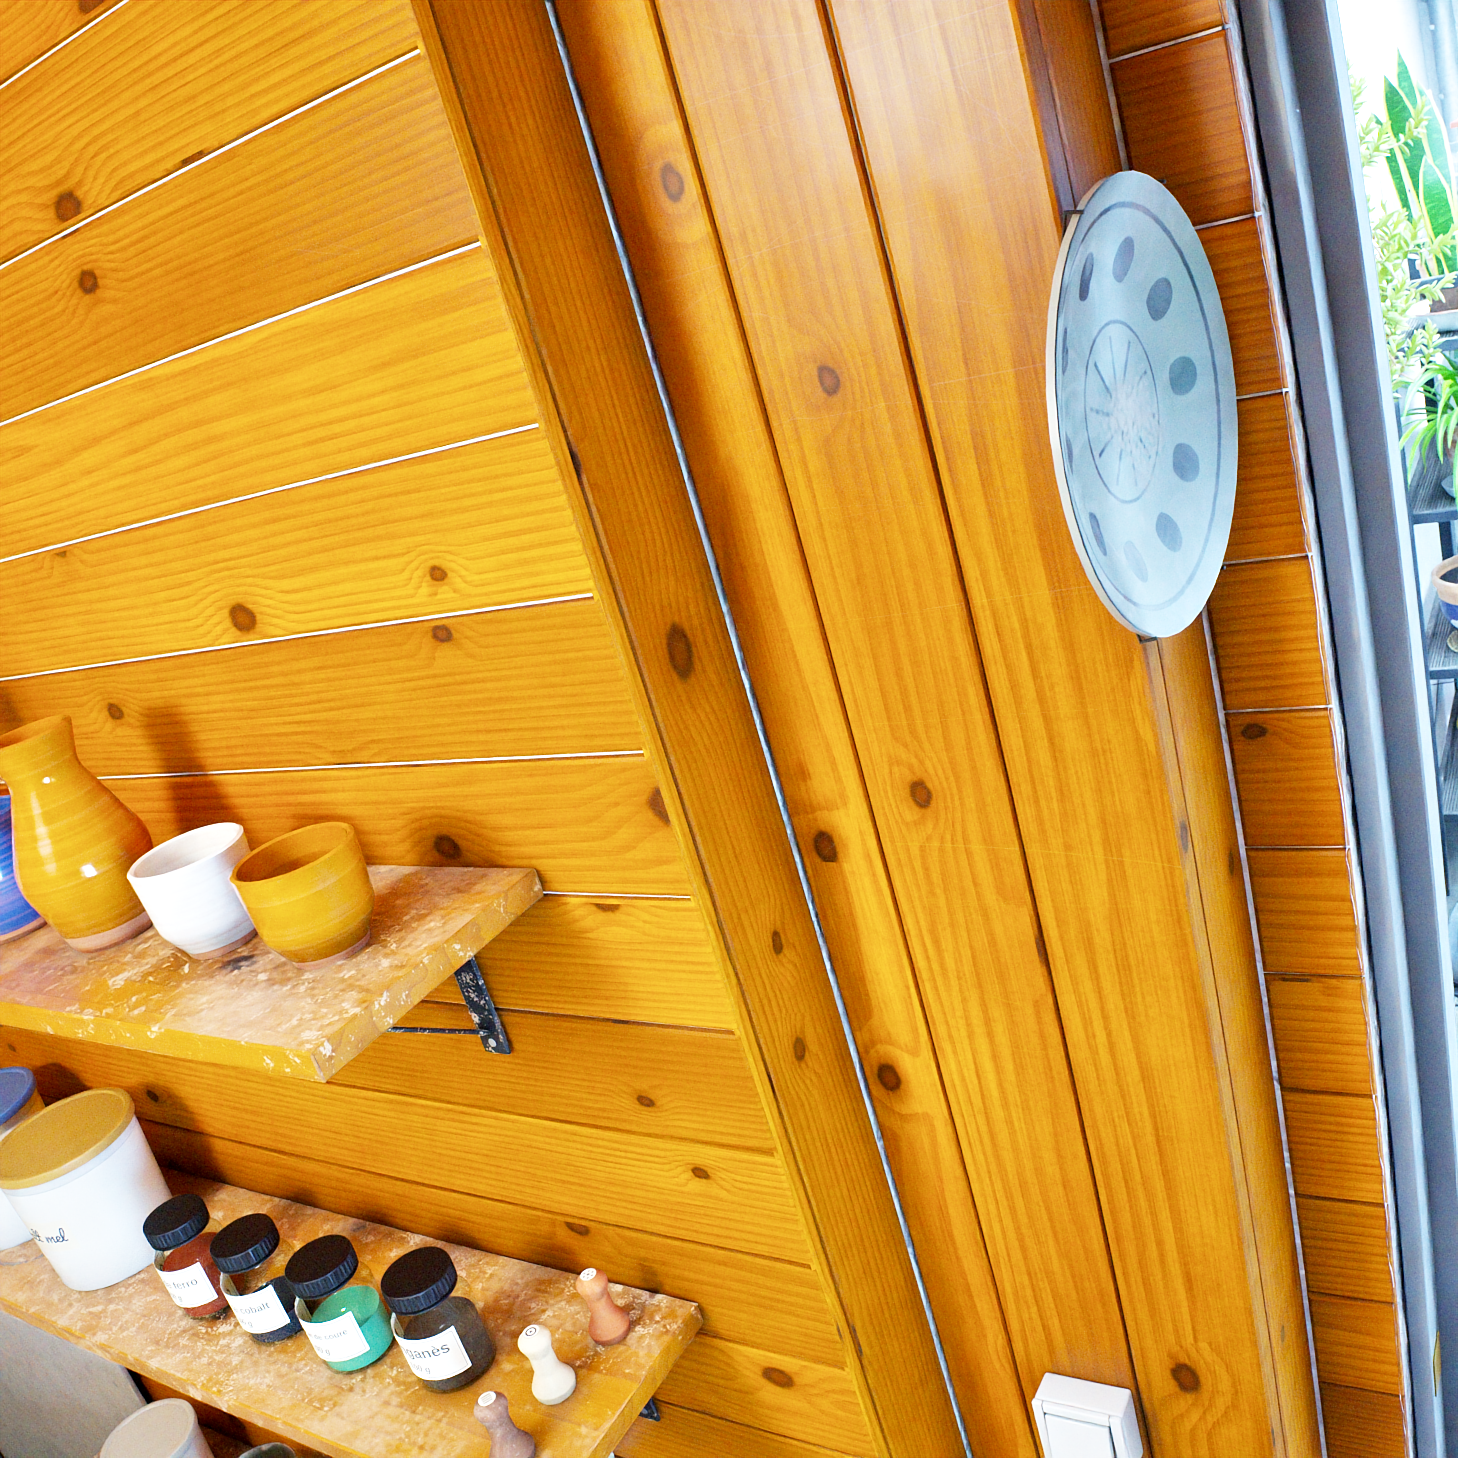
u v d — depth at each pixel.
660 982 0.841
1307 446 0.766
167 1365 1.062
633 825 0.793
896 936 0.873
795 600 0.801
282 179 0.717
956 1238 0.968
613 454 0.745
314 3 0.657
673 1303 0.976
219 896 0.842
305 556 0.839
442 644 0.810
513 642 0.779
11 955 0.977
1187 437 0.712
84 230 0.816
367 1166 1.138
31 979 0.919
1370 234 0.769
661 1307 0.976
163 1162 1.359
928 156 0.648
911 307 0.686
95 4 0.731
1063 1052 0.846
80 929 0.916
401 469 0.765
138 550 0.926
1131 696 0.718
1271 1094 0.903
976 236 0.653
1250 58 0.686
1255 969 0.875
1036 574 0.715
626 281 0.761
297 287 0.745
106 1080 1.344
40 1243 1.175
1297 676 0.788
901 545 0.749
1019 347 0.667
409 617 0.815
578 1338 0.969
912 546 0.746
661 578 0.777
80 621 1.003
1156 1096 0.822
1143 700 0.715
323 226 0.717
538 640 0.768
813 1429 0.973
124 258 0.808
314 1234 1.178
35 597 1.022
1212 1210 0.838
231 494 0.850
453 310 0.697
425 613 0.806
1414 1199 0.932
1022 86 0.612
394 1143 1.097
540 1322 0.996
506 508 0.737
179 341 0.814
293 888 0.767
